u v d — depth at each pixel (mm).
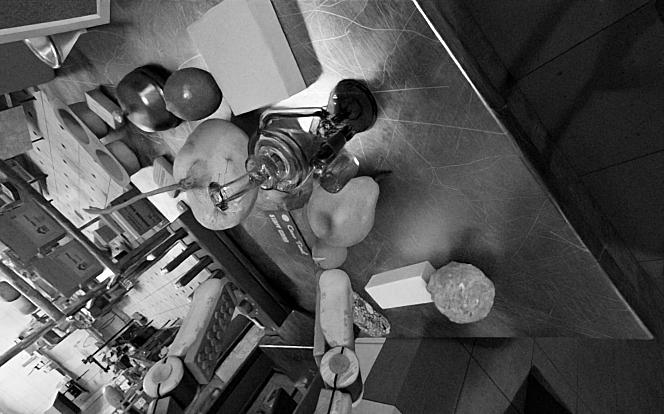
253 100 323
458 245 330
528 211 270
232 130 362
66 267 1770
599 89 971
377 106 287
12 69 590
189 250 653
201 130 357
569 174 1091
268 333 1058
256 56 289
